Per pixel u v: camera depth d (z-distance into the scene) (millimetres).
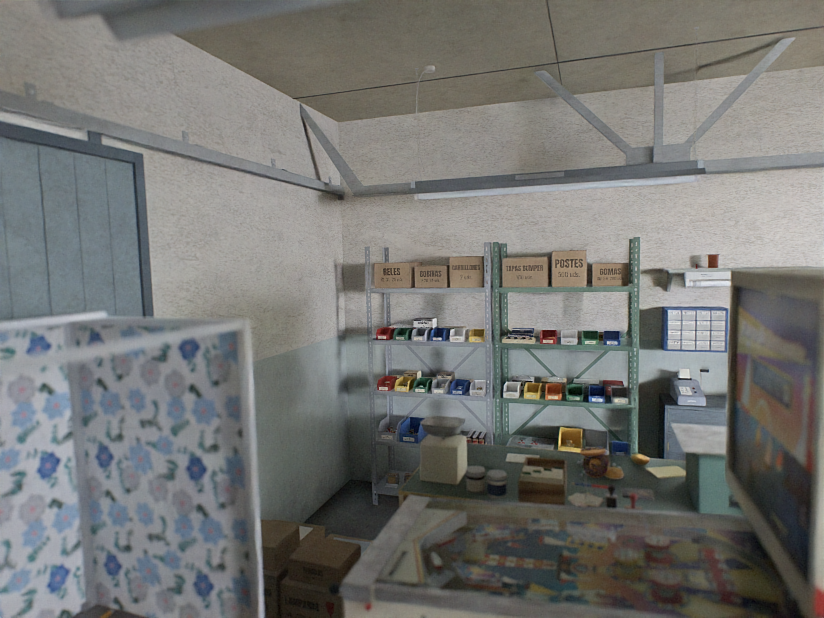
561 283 3566
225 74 3001
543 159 3856
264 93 3359
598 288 3448
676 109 3563
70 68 2110
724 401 3481
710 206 3551
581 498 2026
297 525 2756
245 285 3181
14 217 1841
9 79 1890
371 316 3959
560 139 3808
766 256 3476
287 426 3625
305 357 3850
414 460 4379
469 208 4055
